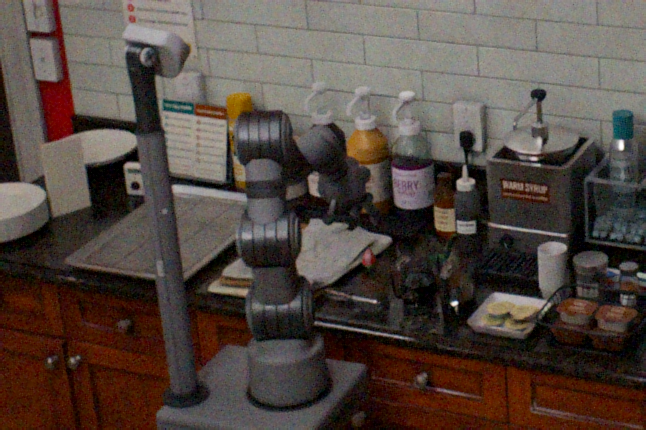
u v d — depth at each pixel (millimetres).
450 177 3714
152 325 3647
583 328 3252
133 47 2886
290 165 3251
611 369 3166
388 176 3855
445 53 3816
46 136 4409
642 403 3186
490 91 3802
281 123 2941
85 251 3729
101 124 4297
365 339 3369
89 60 4257
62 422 3835
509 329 3299
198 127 4095
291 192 3981
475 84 3812
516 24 3714
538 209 3567
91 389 3784
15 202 3914
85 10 4205
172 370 3093
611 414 3231
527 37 3714
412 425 3435
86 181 3988
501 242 3616
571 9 3646
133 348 3684
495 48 3759
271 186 2938
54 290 3722
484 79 3798
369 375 3437
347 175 3479
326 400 3098
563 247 3413
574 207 3579
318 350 3087
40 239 3839
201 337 3589
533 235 3596
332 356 3458
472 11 3749
